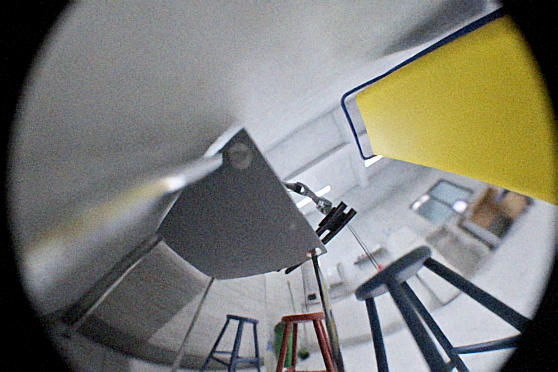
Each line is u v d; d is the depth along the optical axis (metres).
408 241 1.314
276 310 1.128
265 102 0.269
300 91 0.324
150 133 0.088
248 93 0.182
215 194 0.376
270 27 0.067
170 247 0.575
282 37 0.087
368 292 0.170
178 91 0.078
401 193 2.627
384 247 1.960
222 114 0.192
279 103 0.336
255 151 0.318
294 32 0.084
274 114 0.425
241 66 0.107
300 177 3.807
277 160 4.060
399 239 1.471
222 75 0.103
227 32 0.053
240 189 0.368
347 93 0.420
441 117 0.118
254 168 0.339
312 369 0.363
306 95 0.400
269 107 0.321
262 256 0.529
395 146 0.324
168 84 0.062
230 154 0.237
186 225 0.454
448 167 0.145
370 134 0.437
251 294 1.027
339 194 4.655
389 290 0.134
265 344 0.649
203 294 0.563
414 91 0.150
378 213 2.786
